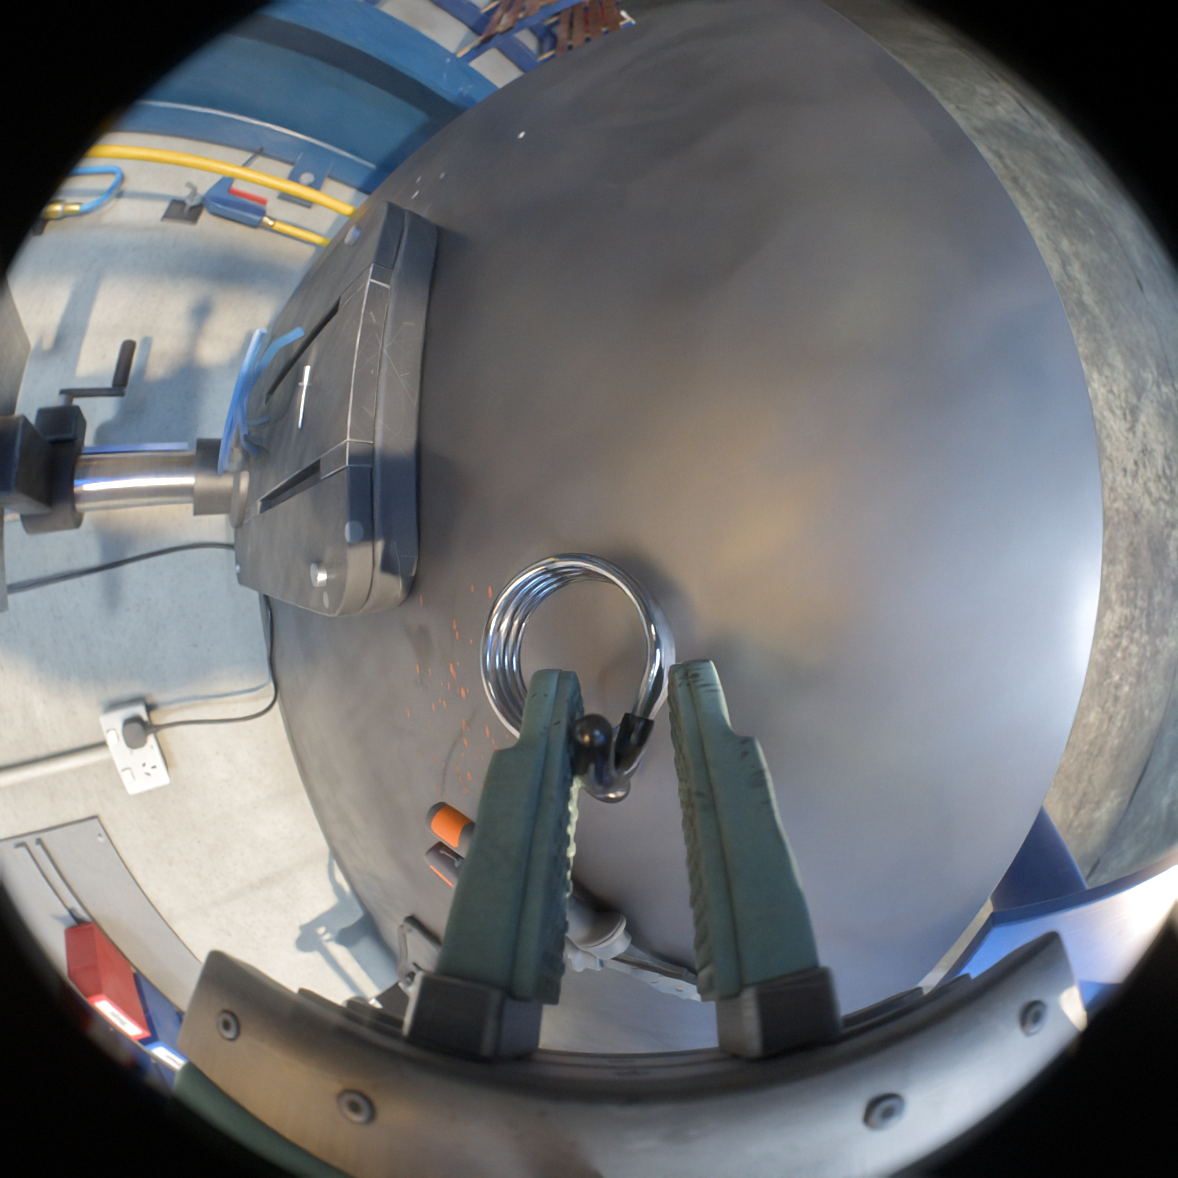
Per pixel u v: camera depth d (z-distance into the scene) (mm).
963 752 73
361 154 351
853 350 80
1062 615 54
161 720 282
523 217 129
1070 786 419
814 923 98
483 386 149
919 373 71
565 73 98
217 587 375
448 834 161
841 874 93
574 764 73
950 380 66
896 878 82
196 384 302
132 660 254
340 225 414
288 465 195
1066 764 442
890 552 84
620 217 107
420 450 175
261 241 305
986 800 67
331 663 274
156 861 209
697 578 113
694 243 96
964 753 73
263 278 337
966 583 72
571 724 78
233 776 368
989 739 68
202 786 319
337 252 158
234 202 207
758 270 88
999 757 65
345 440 144
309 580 182
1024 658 62
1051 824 192
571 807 70
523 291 133
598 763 70
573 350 125
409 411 167
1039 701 58
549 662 147
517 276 134
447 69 207
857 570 89
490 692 114
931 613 78
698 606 114
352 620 237
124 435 222
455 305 155
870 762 89
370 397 149
